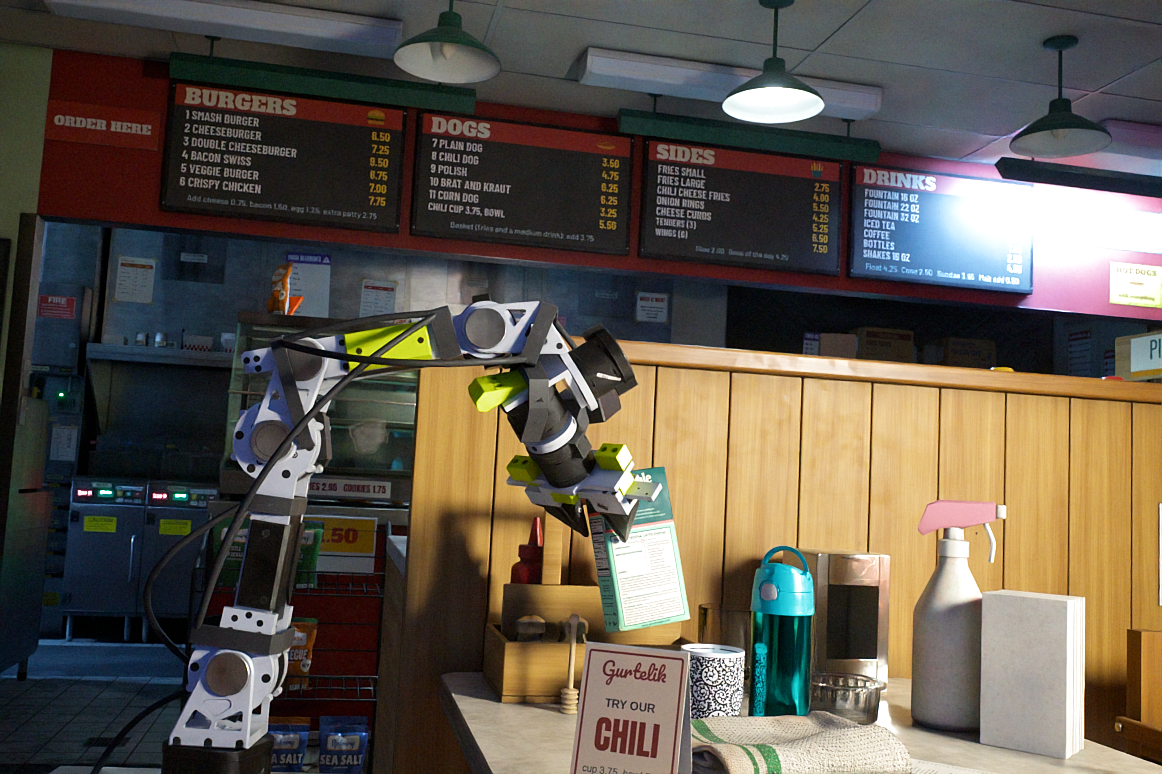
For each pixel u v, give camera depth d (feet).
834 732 3.374
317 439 3.572
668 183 16.419
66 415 21.090
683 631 5.096
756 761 3.154
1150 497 5.697
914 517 5.397
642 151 16.523
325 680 9.704
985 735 3.873
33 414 15.541
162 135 15.030
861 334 25.761
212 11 12.880
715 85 14.205
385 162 15.522
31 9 13.580
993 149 17.065
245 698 3.448
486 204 15.789
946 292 17.439
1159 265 18.346
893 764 3.322
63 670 17.143
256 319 10.275
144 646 19.871
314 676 8.645
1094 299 18.019
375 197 15.451
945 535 4.247
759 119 12.645
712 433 5.206
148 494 20.278
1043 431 5.592
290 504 3.524
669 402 5.173
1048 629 3.781
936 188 17.392
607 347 3.615
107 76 14.937
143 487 20.269
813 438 5.316
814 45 13.482
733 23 12.969
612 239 16.157
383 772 5.438
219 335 22.462
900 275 17.129
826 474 5.315
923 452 5.437
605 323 24.261
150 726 13.846
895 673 5.308
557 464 3.719
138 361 21.043
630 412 5.127
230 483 9.792
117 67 14.975
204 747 3.443
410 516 4.874
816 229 16.882
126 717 14.266
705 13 12.736
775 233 16.728
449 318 3.577
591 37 13.587
